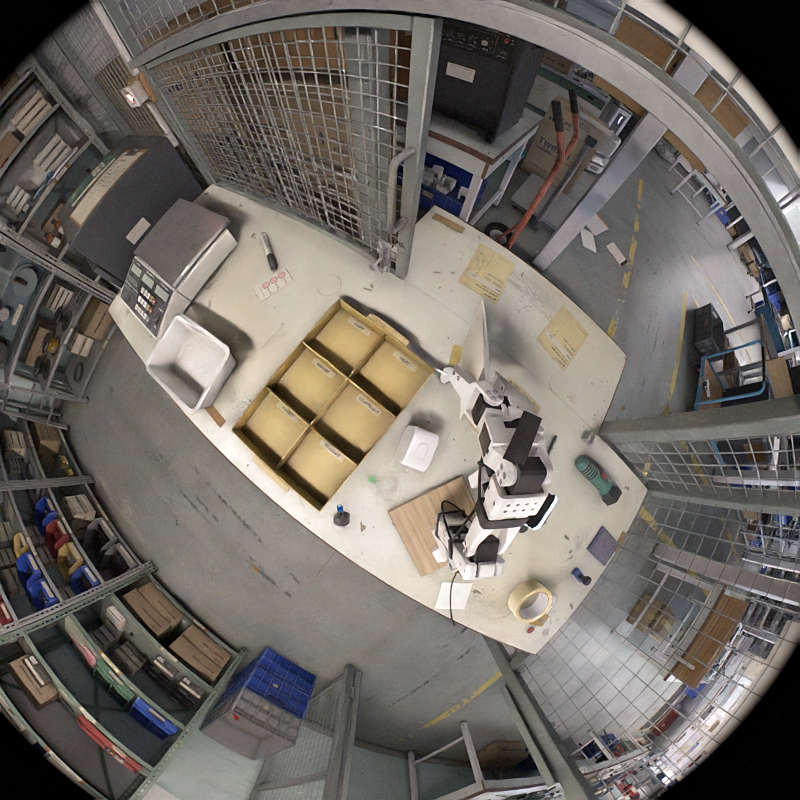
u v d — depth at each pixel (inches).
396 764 36.09
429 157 60.77
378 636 51.39
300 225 25.46
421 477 22.08
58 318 40.03
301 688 42.38
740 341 58.76
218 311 24.39
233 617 52.10
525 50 11.95
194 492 56.61
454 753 41.40
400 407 22.69
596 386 22.70
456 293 24.06
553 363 23.07
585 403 22.52
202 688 31.22
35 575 19.18
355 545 21.44
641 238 64.65
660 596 47.45
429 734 44.36
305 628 51.86
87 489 52.12
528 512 9.21
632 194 68.26
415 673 49.29
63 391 52.77
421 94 6.87
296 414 21.41
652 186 70.39
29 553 21.00
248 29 4.41
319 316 24.00
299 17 3.83
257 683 37.43
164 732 15.88
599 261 62.79
